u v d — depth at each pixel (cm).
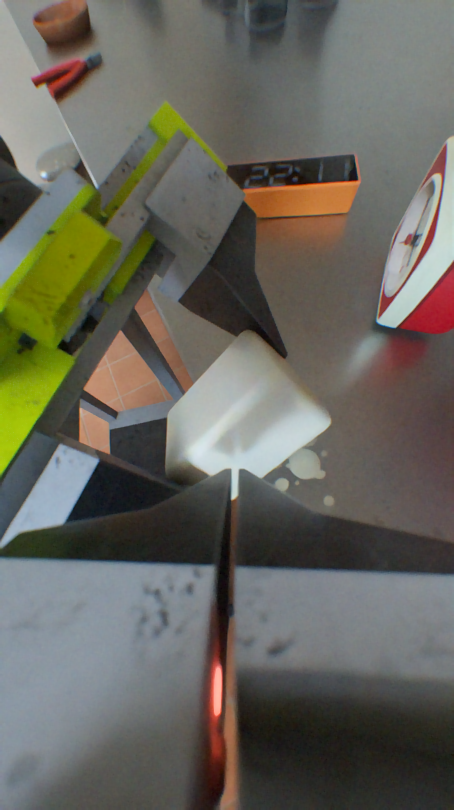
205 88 36.9
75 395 8.7
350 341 20.9
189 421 11.8
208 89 36.7
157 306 24.5
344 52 36.0
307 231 25.5
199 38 42.5
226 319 12.6
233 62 38.6
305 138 30.5
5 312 5.9
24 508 6.6
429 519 16.2
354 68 34.3
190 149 9.5
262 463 11.2
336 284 22.9
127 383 126.0
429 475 17.0
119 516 5.3
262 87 35.3
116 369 129.4
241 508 5.7
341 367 20.2
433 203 15.5
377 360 20.1
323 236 25.0
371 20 38.1
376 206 25.5
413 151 27.6
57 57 46.4
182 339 22.8
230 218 10.2
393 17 37.7
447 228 13.8
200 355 22.1
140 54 43.0
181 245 9.5
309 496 17.4
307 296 22.9
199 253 9.5
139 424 83.3
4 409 7.4
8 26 107.0
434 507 16.3
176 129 10.3
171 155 9.3
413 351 20.0
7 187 6.3
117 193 9.2
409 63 33.3
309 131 30.8
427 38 34.8
